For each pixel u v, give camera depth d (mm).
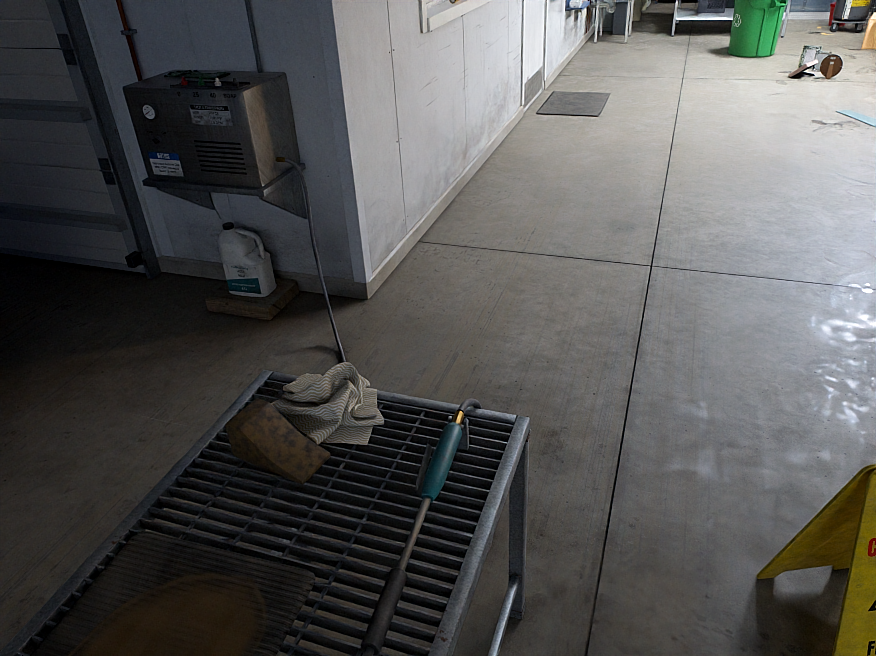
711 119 5950
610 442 2508
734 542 2097
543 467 2415
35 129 3579
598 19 10025
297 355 3104
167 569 1234
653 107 6375
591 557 2076
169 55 3165
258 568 1226
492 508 1330
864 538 1555
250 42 2993
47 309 3595
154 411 2802
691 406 2660
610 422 2603
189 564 1241
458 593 1170
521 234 4104
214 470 1495
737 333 3078
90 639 1121
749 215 4175
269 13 2893
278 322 3363
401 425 1569
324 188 3267
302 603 1163
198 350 3181
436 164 4289
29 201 3885
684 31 9719
